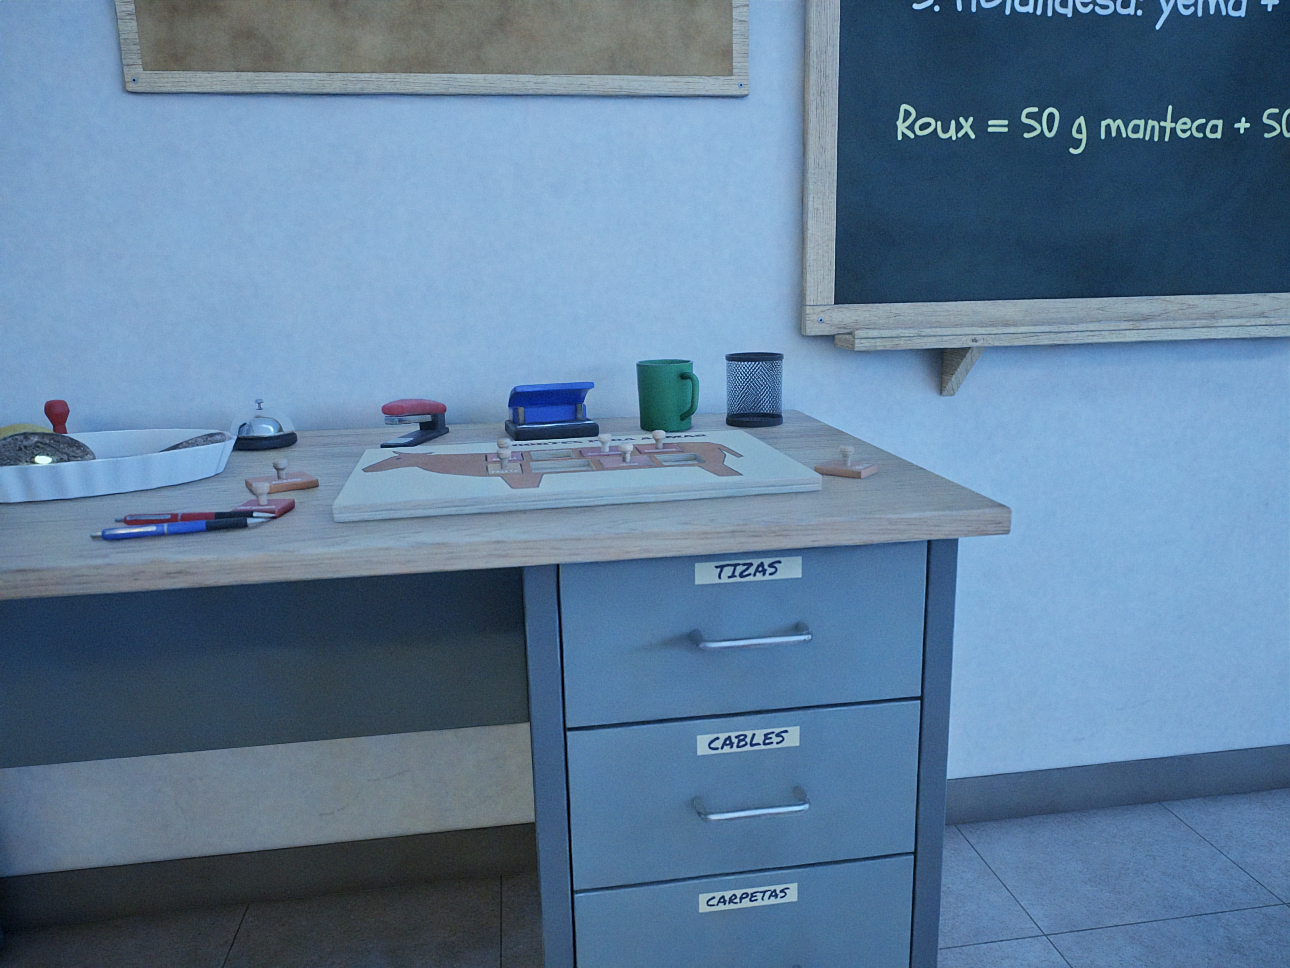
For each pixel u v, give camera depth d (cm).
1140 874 155.2
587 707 87.8
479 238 137.1
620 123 136.8
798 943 96.7
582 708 87.7
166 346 133.8
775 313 146.1
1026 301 149.0
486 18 129.5
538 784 88.6
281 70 127.0
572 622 85.8
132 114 127.1
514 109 134.2
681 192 140.1
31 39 123.5
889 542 88.9
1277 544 168.6
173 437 115.0
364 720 142.9
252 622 137.2
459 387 141.2
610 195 138.7
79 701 135.8
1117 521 162.8
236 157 130.1
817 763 92.7
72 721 136.3
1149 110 146.6
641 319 143.1
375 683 141.9
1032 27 141.2
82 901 148.2
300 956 140.5
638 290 142.2
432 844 155.2
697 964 95.4
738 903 94.6
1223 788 177.2
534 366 142.2
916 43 139.1
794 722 91.4
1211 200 151.2
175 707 138.1
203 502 94.4
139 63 124.5
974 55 140.7
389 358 138.7
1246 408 162.0
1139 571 165.5
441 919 147.9
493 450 110.1
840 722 92.1
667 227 140.9
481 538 79.2
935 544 89.7
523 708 146.4
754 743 91.1
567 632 85.9
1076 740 170.9
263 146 130.3
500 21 129.8
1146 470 161.5
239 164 130.3
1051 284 150.1
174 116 127.9
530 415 129.9
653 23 132.9
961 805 169.2
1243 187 151.6
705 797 91.6
